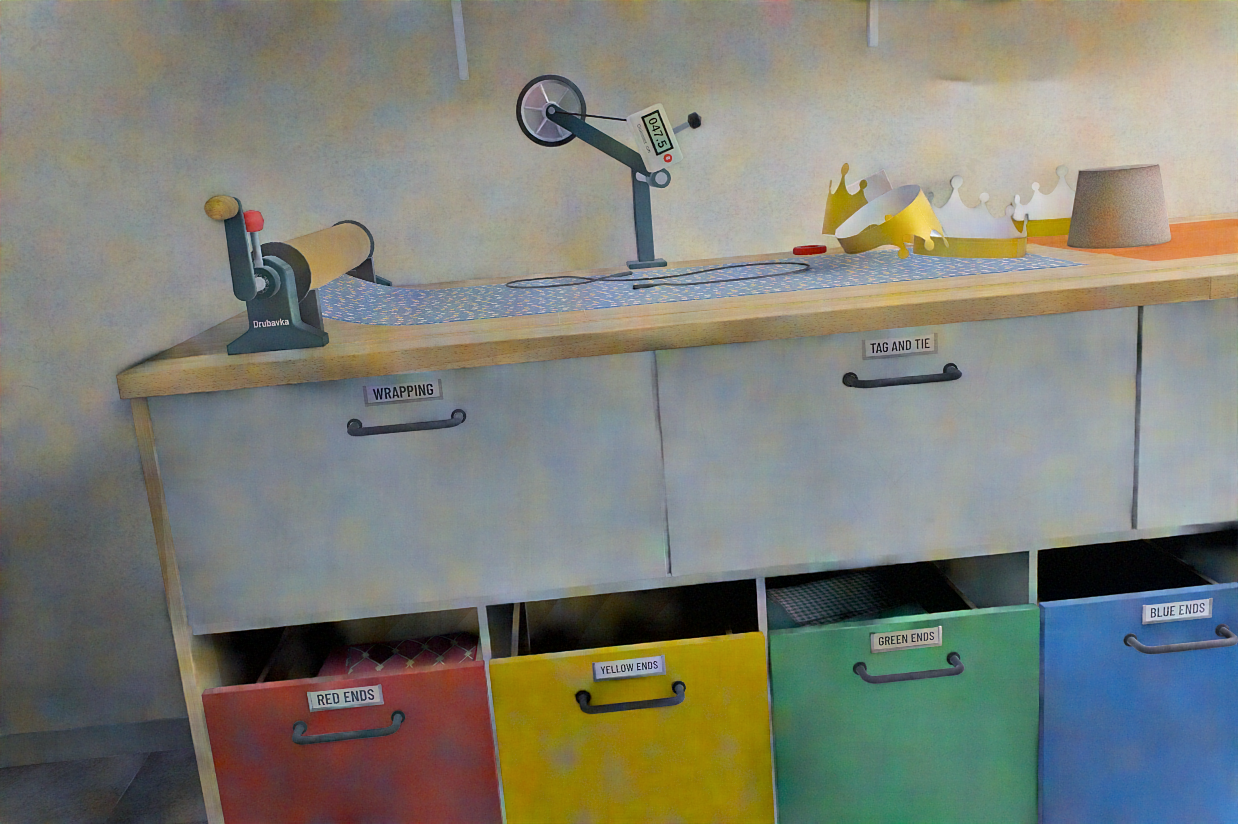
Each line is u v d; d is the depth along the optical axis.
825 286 1.516
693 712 1.446
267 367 1.282
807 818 1.492
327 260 1.533
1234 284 1.334
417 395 1.327
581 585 1.396
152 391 1.280
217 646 1.486
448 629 1.940
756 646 1.430
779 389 1.355
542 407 1.341
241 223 1.223
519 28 1.946
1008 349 1.363
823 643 1.435
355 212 1.999
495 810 1.459
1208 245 1.604
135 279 2.000
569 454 1.357
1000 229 1.712
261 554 1.360
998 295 1.319
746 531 1.394
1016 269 1.526
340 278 1.809
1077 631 1.455
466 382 1.328
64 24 1.897
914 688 1.458
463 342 1.299
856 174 2.041
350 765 1.431
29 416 2.043
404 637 1.938
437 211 2.007
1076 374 1.375
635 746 1.451
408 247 2.019
